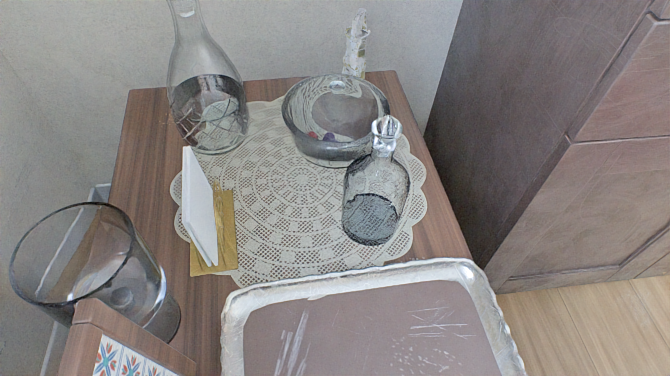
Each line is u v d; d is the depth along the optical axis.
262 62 0.847
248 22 0.775
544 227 0.694
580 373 0.911
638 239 0.801
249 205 0.566
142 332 0.347
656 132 0.530
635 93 0.468
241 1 0.742
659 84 0.462
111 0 0.711
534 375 0.905
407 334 0.463
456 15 0.821
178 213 0.553
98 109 0.885
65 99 0.854
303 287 0.486
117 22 0.743
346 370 0.438
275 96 0.702
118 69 0.816
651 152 0.563
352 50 0.645
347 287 0.492
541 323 0.976
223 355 0.428
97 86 0.840
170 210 0.556
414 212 0.569
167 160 0.608
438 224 0.559
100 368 0.297
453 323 0.473
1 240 0.716
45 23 0.727
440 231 0.552
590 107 0.489
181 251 0.520
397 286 0.497
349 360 0.444
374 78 0.741
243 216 0.554
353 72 0.672
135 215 0.549
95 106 0.878
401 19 0.812
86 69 0.807
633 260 0.861
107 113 0.896
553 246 0.776
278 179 0.594
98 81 0.832
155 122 0.654
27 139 0.812
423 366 0.444
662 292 1.035
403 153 0.634
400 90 0.724
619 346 0.950
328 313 0.474
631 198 0.672
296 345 0.452
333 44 0.836
